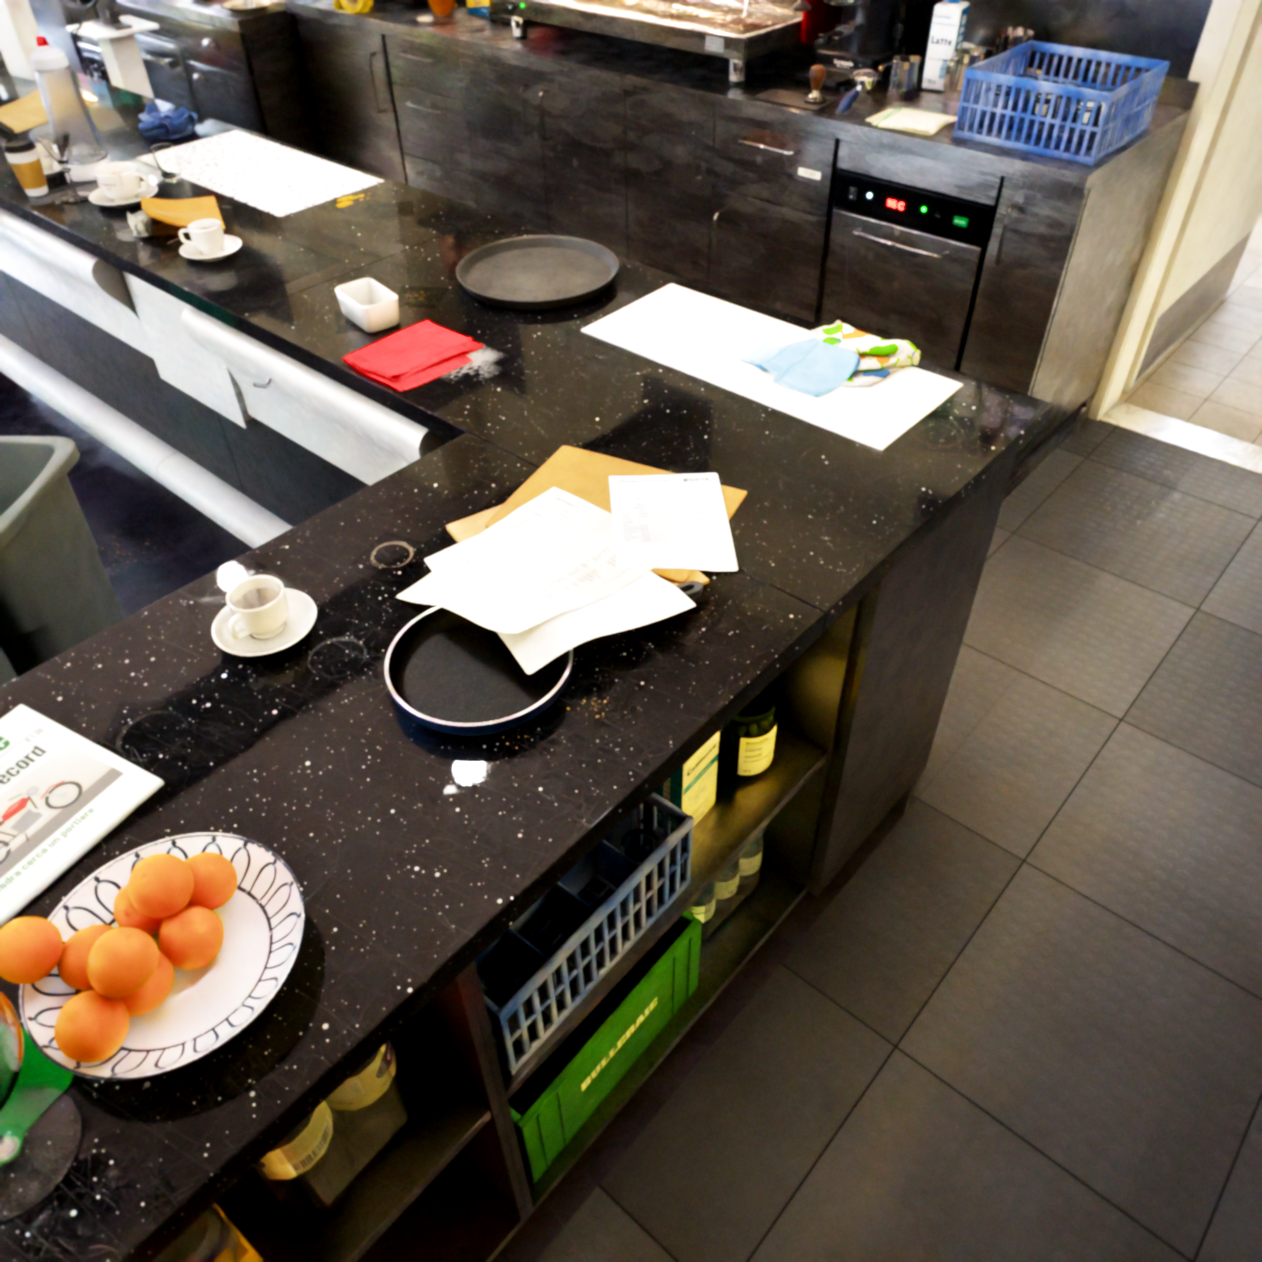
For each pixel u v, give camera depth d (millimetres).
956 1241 1503
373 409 1593
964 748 2213
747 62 3000
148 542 2812
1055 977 1812
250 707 1059
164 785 983
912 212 2581
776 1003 1784
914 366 1584
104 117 2646
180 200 2162
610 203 3243
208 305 1812
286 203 2153
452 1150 1137
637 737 1020
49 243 2134
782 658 1115
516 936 1193
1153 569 2660
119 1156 729
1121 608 2547
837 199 2702
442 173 3711
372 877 901
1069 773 2157
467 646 1120
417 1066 1207
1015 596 2588
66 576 1571
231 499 2352
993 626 2504
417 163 3776
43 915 878
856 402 1498
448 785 978
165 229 2056
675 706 1051
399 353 1623
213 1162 725
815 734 1558
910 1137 1614
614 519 1278
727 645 1118
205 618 1165
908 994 1793
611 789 971
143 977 746
